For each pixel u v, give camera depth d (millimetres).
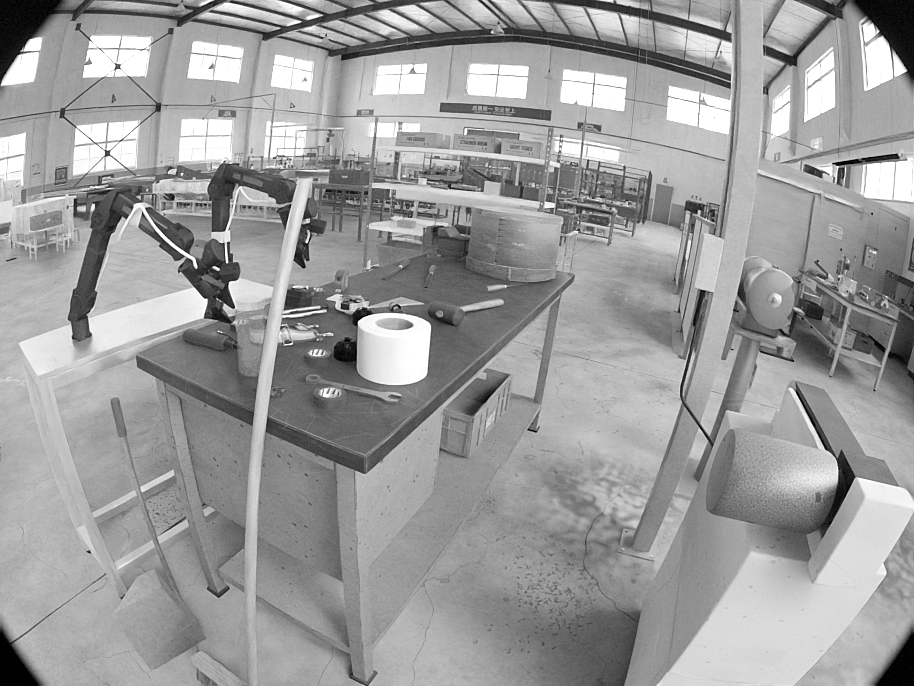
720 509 663
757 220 6698
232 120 20892
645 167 22343
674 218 22586
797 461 618
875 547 491
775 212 6509
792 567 623
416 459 1236
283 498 1023
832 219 5988
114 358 1057
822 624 617
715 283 1339
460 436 1972
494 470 1933
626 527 1887
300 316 1334
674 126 20963
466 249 2246
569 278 2208
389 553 1440
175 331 1230
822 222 6097
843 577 528
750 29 1016
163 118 16599
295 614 1148
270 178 1328
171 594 1199
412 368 1015
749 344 1887
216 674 936
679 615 916
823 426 775
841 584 531
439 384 1038
